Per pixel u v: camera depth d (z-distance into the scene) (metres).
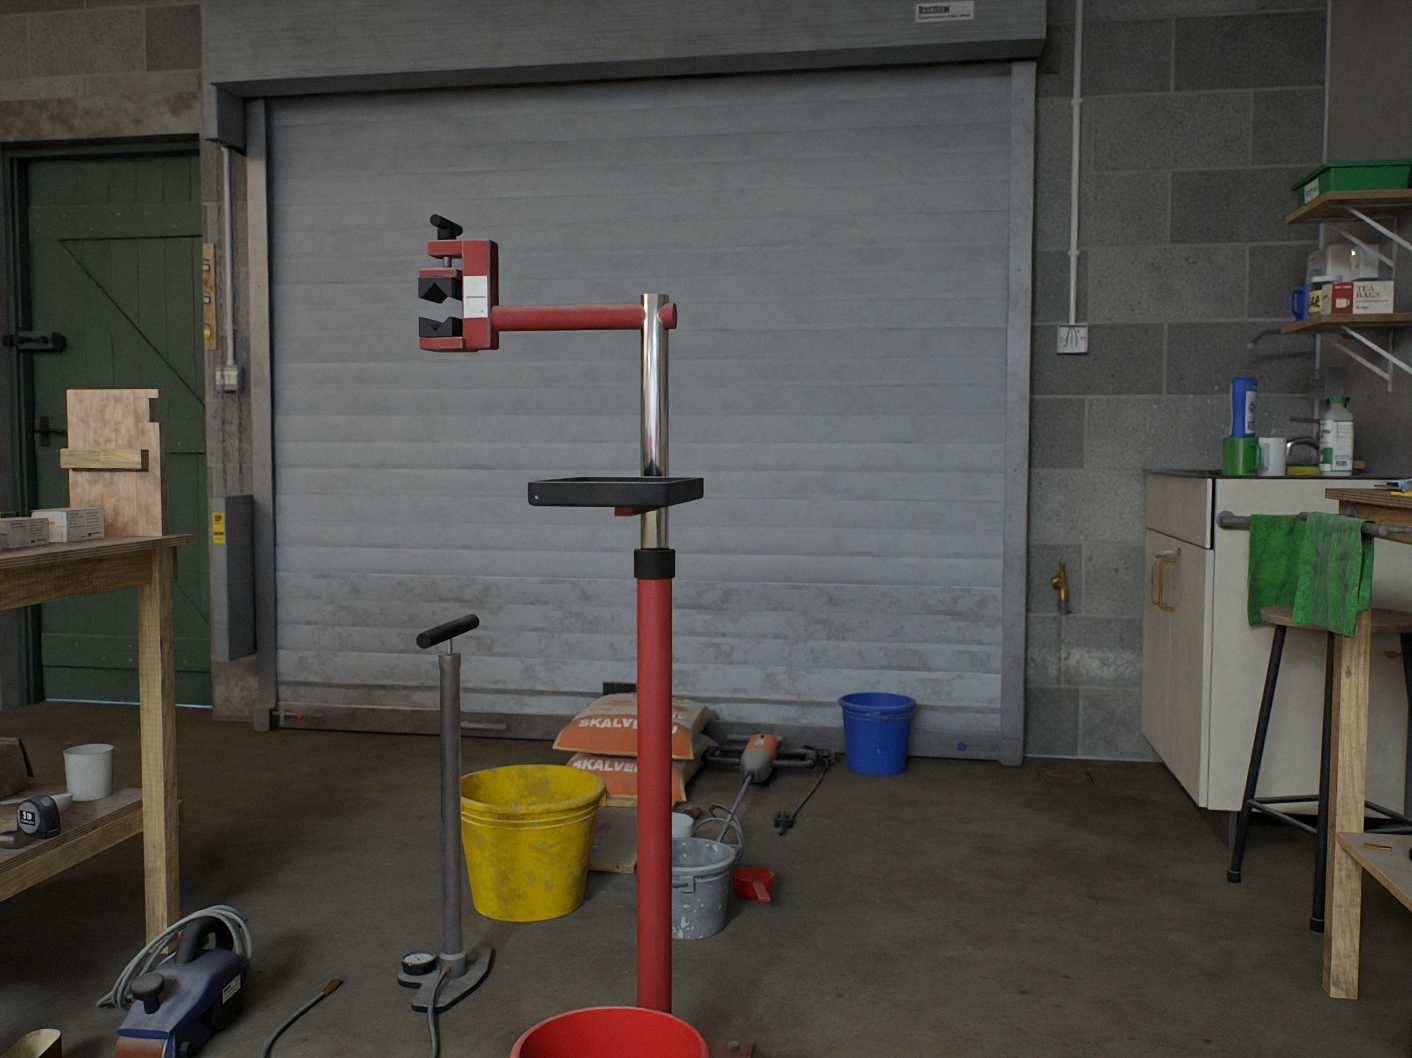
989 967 2.308
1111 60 3.710
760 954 2.365
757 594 3.921
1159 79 3.690
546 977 2.261
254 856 2.920
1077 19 3.698
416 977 2.227
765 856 2.928
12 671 4.562
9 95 4.356
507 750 3.937
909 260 3.812
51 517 2.173
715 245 3.925
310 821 3.192
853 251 3.840
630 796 3.379
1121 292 3.745
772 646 3.923
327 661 4.184
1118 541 3.792
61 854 2.128
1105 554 3.800
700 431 3.940
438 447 4.097
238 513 4.096
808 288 3.871
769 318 3.898
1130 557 3.787
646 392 1.780
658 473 1.785
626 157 3.964
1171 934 2.466
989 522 3.791
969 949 2.390
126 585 2.241
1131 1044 2.012
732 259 3.907
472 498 4.079
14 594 1.962
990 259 3.769
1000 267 3.768
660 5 3.637
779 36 3.582
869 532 3.858
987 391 3.786
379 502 4.135
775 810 3.297
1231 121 3.663
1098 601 3.812
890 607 3.850
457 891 2.221
